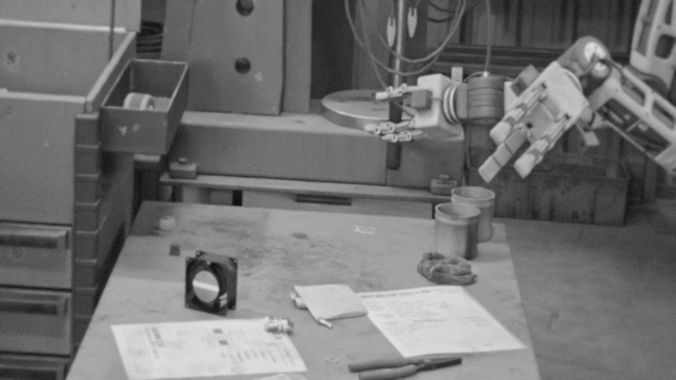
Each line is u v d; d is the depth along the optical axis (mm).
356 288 2991
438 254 3096
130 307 2845
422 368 2652
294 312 2865
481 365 2696
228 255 3116
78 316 3002
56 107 2926
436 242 3179
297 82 3591
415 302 2940
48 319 3017
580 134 2609
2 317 3018
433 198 3469
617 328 5630
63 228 2978
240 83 3552
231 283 2824
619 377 5240
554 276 6074
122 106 3267
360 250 3184
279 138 3500
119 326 2762
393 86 3444
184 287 2948
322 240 3226
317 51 6590
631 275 6132
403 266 3114
